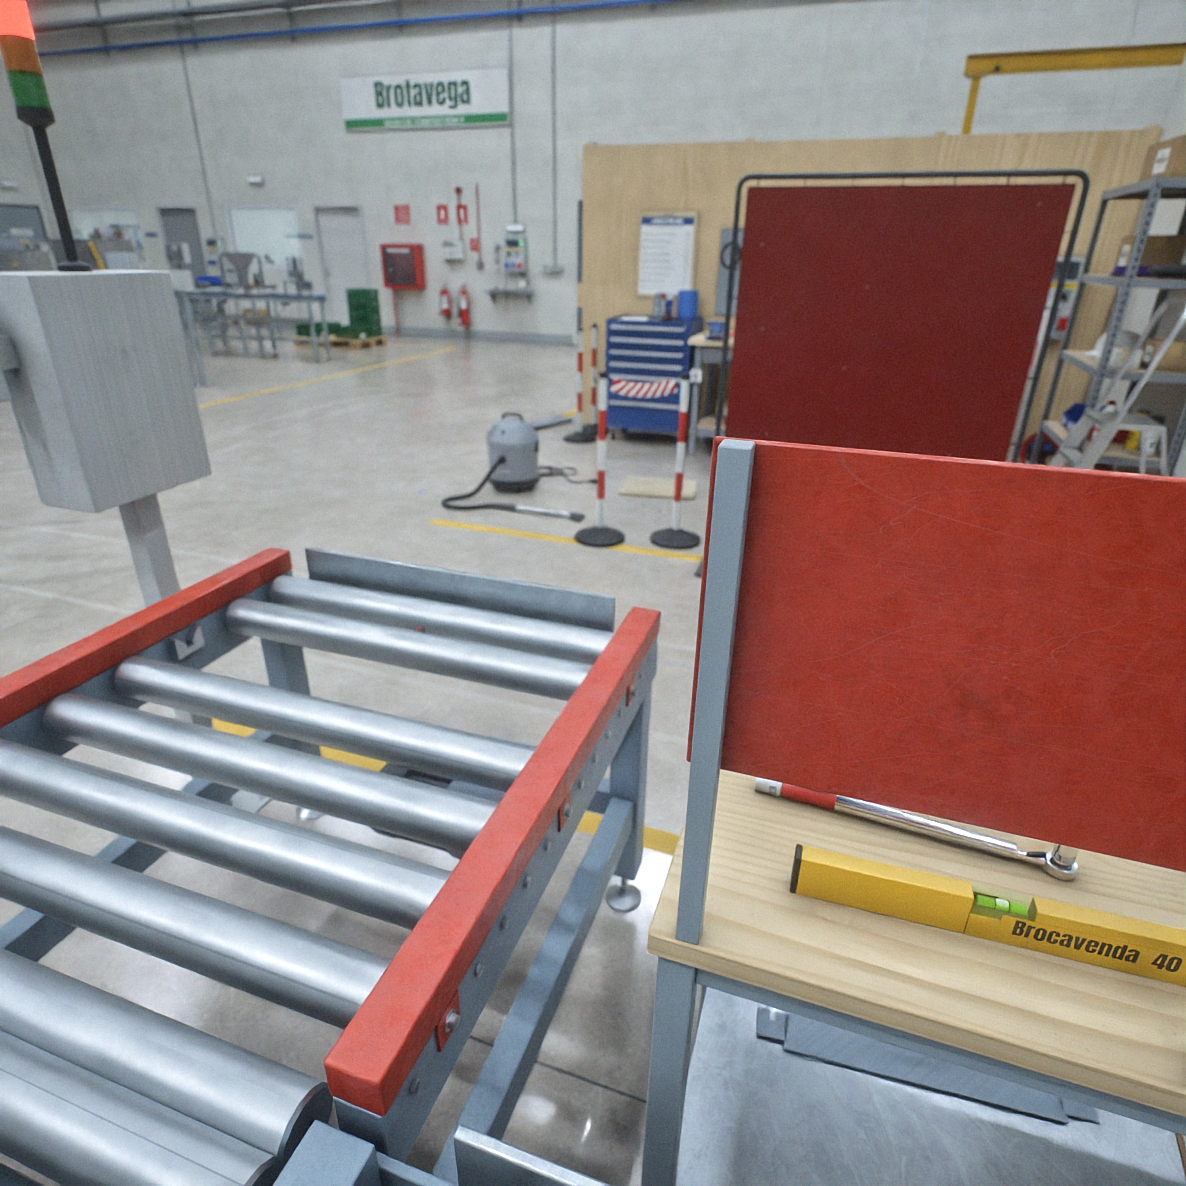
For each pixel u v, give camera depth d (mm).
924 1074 1148
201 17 12270
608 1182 1276
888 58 9522
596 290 6176
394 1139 722
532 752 1169
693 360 5844
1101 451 3366
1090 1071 631
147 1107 689
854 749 612
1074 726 544
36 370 1430
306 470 5276
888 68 9562
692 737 661
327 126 12294
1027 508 497
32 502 4550
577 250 11776
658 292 5841
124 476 1587
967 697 563
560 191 11486
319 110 12233
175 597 1571
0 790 1134
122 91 13276
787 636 592
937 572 533
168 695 1357
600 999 1586
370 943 1706
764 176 3073
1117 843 569
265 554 1795
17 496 4652
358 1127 709
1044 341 2997
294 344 11675
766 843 859
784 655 599
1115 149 4744
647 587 3525
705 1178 1020
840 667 587
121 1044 737
